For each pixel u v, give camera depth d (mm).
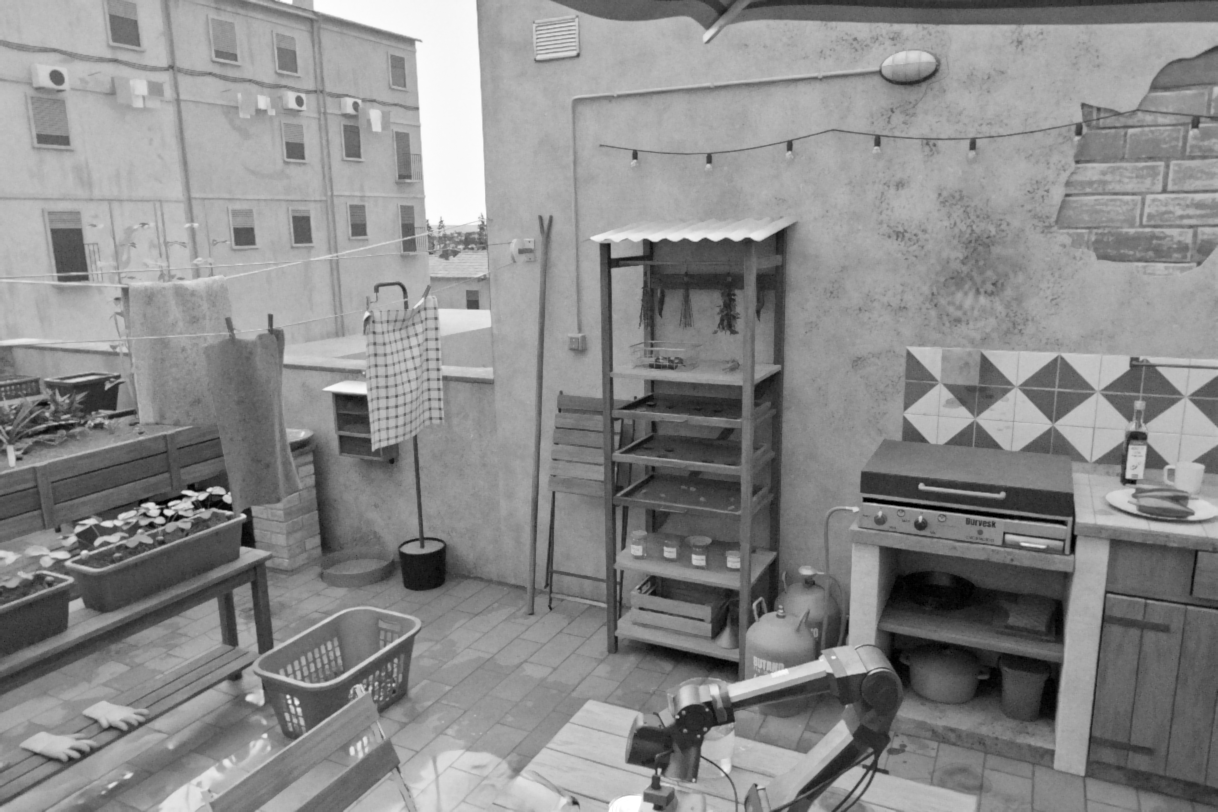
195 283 2617
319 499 4887
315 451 4826
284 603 4206
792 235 3418
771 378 3551
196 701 3340
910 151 3169
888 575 3196
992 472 2851
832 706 3222
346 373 4610
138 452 4176
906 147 3172
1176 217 2861
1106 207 2944
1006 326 3141
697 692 1292
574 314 3925
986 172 3072
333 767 2913
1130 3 1235
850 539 2959
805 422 3541
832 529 3578
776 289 3447
